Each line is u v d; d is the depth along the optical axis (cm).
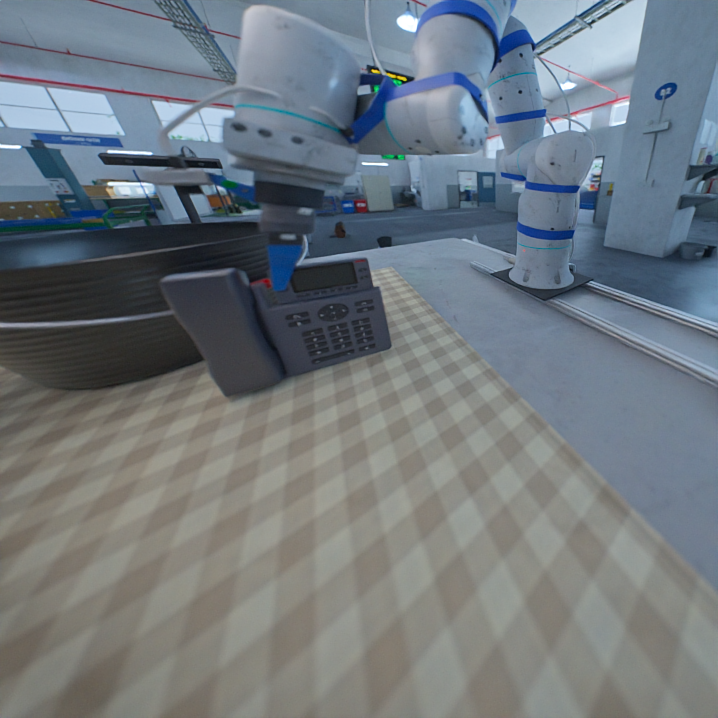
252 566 15.0
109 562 15.2
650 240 307.2
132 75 722.1
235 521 17.0
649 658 12.0
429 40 26.0
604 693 11.2
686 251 291.3
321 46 21.9
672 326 40.5
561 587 14.1
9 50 610.8
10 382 29.4
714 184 285.8
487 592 14.0
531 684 11.4
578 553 15.4
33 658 12.1
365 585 14.2
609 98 836.7
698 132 249.6
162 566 15.0
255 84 20.5
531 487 18.8
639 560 15.1
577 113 944.6
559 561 15.1
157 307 27.0
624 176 316.2
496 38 29.1
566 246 50.8
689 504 17.8
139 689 11.3
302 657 12.1
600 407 25.7
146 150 774.5
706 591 14.0
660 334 38.3
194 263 28.1
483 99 27.3
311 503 18.0
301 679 11.5
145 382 29.2
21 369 25.0
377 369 31.1
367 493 18.5
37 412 25.4
